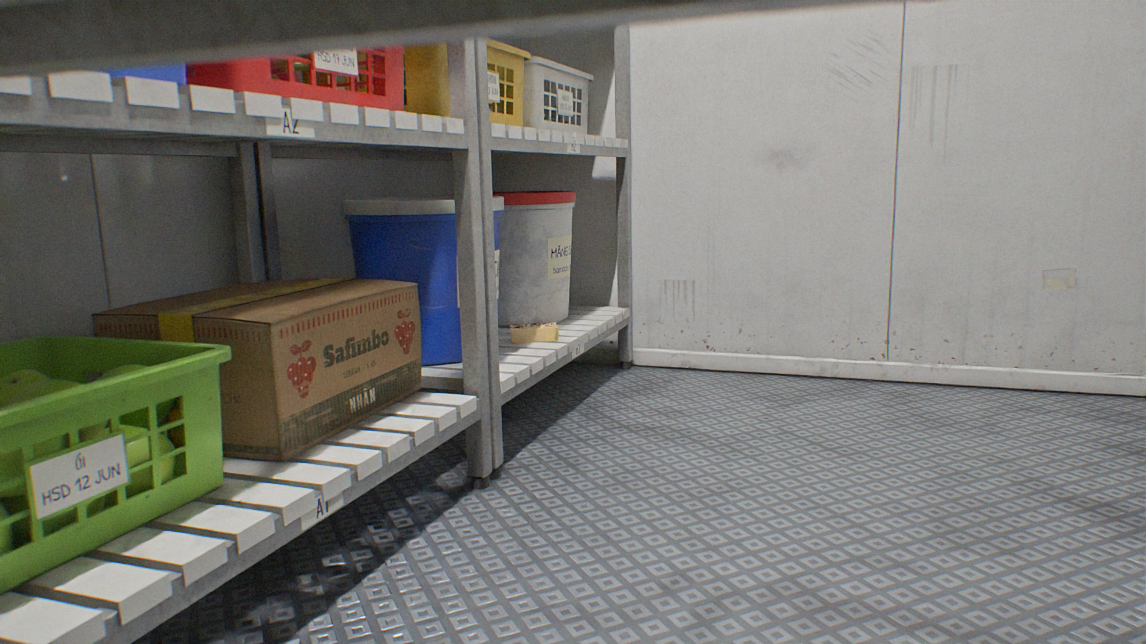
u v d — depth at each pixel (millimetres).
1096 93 1596
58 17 271
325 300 1018
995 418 1529
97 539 714
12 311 1008
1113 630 829
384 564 1001
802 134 1794
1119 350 1659
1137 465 1278
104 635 614
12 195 1003
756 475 1266
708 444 1415
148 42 260
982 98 1664
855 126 1754
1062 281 1672
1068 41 1597
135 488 771
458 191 1154
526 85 1578
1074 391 1683
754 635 830
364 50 1051
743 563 983
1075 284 1665
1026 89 1635
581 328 1693
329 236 1590
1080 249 1651
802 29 1757
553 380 1882
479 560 1005
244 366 912
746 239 1876
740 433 1471
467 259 1168
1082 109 1609
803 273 1846
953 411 1578
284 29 242
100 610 628
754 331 1907
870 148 1752
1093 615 857
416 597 920
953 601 888
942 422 1511
